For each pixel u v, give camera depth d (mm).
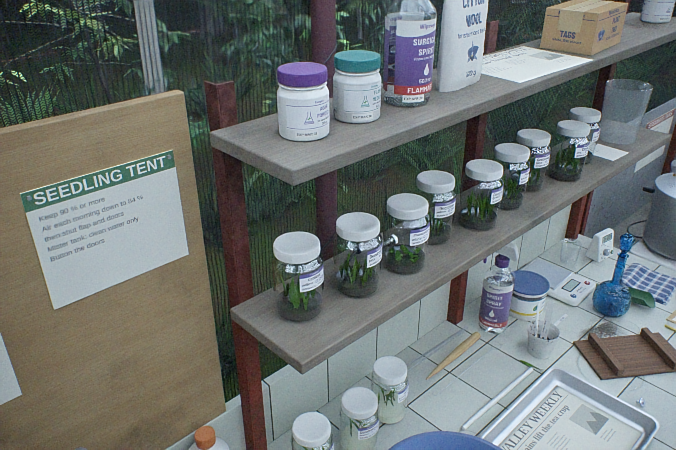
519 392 1343
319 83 752
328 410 1296
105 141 754
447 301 1538
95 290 817
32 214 721
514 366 1416
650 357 1432
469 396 1332
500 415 1284
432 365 1419
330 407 1304
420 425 1259
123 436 945
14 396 789
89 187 759
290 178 709
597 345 1445
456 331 1529
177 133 821
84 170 749
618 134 1648
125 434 947
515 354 1453
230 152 791
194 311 956
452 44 939
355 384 1365
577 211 1878
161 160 817
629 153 1527
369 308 958
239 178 883
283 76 748
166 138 812
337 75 825
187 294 934
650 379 1379
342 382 1327
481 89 988
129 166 787
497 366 1416
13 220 711
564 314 1587
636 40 1307
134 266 846
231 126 833
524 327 1543
